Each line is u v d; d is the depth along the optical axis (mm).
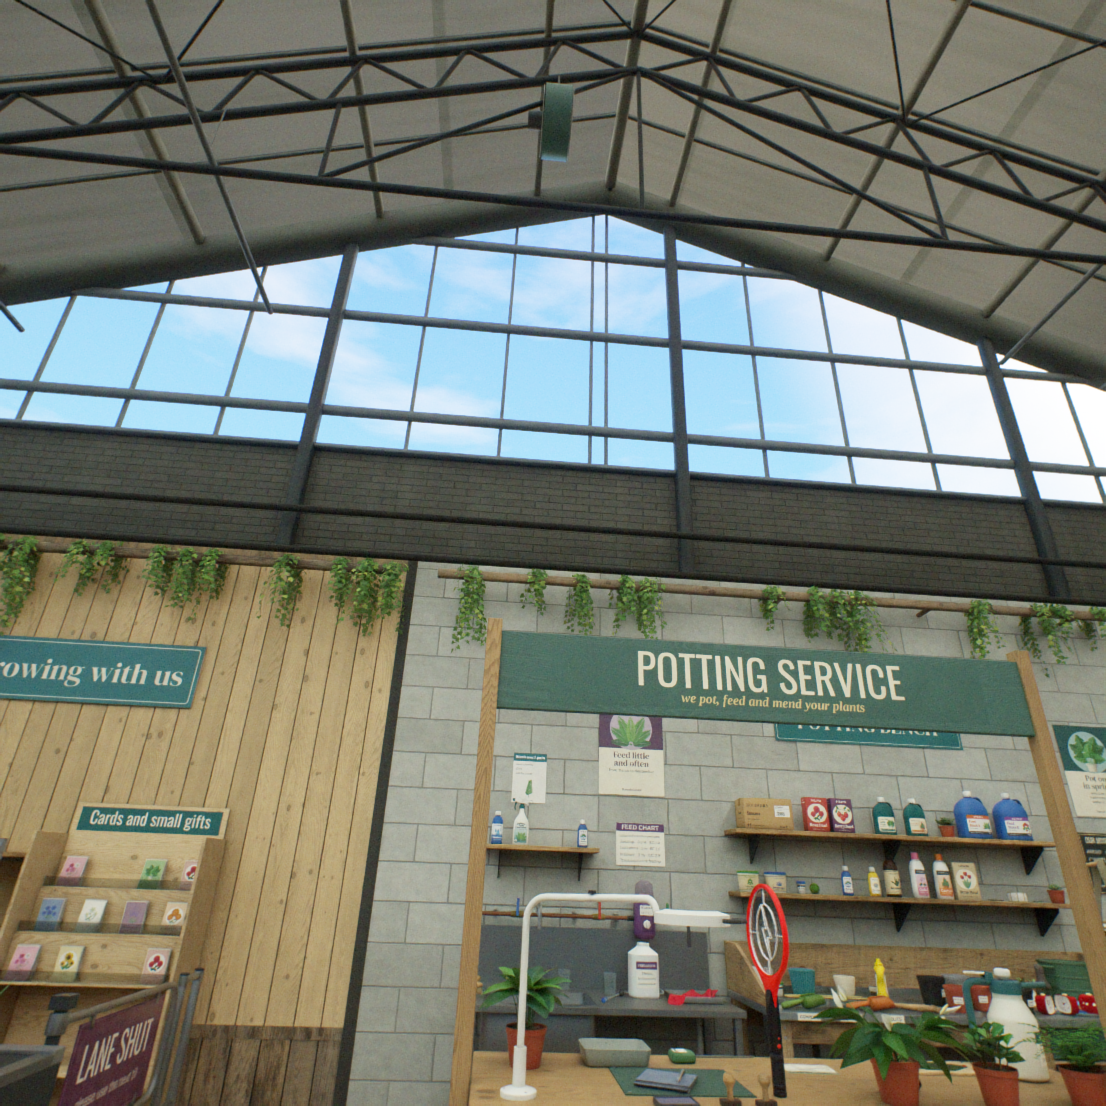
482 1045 3254
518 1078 1698
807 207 6217
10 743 4144
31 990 3620
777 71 5375
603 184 6637
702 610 4911
